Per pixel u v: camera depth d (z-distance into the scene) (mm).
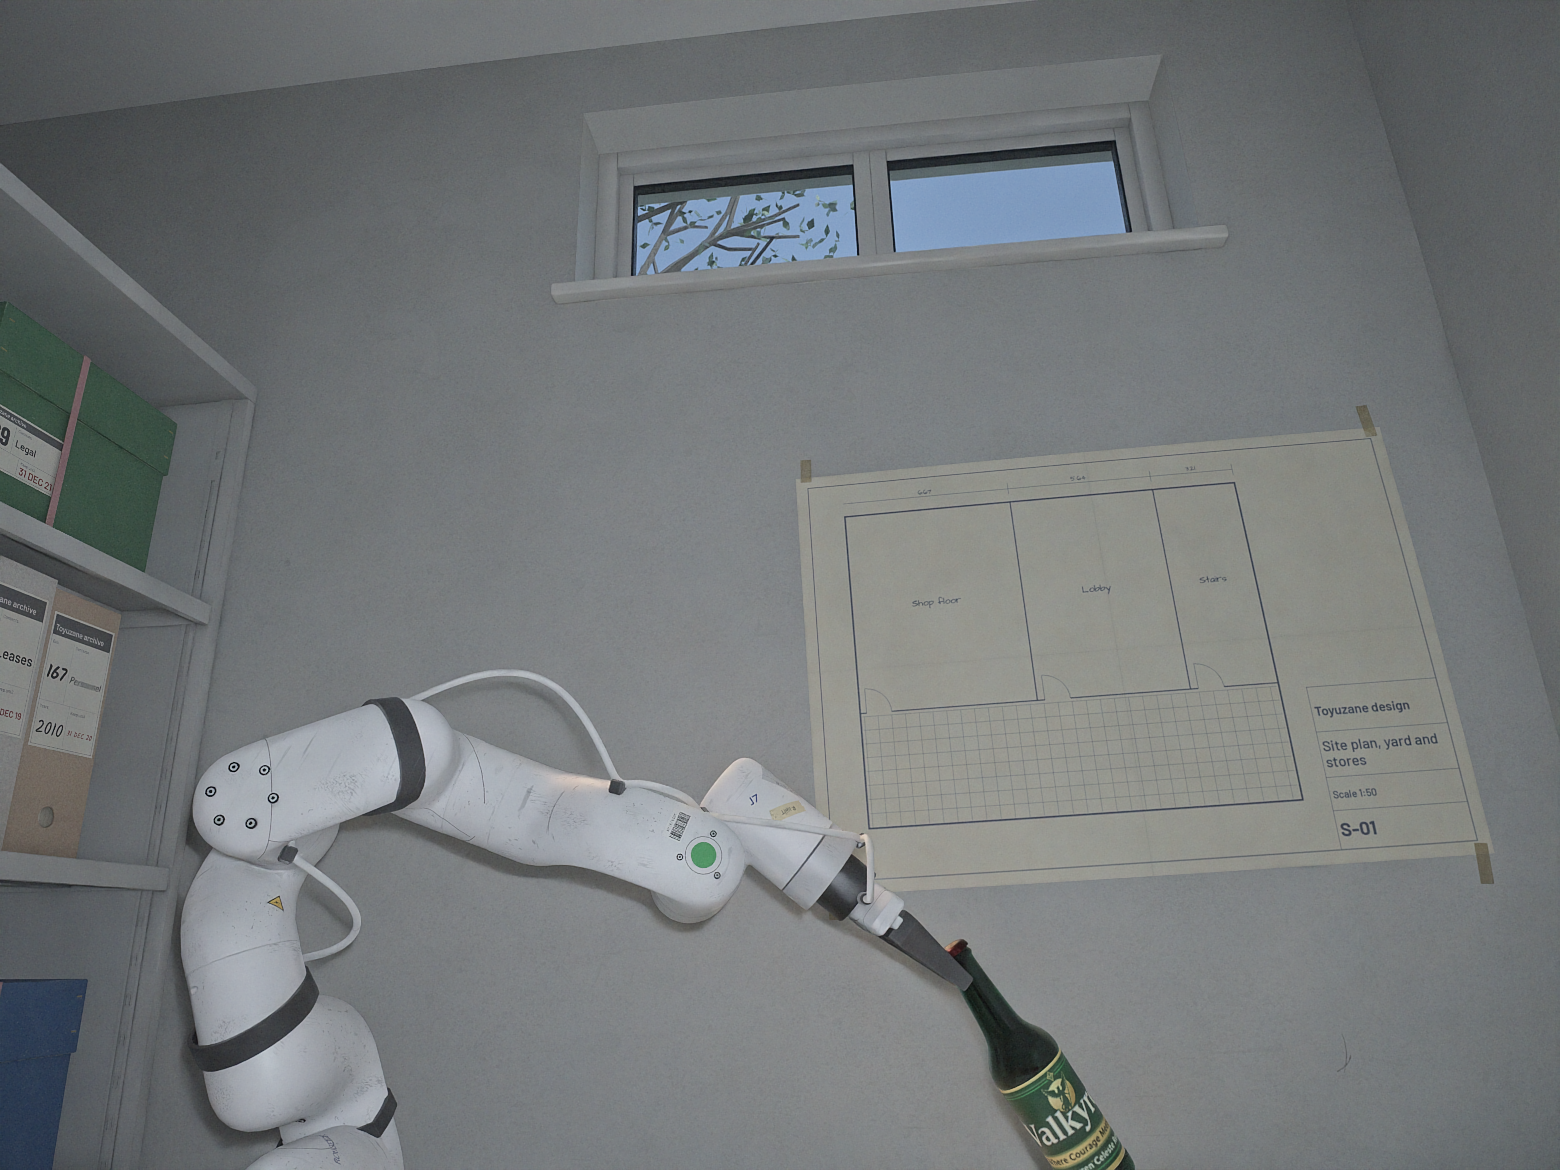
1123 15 1719
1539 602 1289
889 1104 1216
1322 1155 1148
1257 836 1265
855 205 1799
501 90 1817
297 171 1808
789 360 1567
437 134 1799
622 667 1434
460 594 1499
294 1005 771
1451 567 1352
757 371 1567
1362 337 1475
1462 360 1425
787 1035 1254
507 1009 1300
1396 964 1204
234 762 761
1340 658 1325
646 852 799
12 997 1114
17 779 1182
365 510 1563
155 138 1877
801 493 1491
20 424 1180
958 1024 1237
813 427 1525
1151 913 1253
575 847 809
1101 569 1399
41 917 1366
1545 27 1200
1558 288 1215
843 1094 1225
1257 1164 1152
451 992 1314
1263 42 1669
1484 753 1270
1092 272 1560
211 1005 755
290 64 1834
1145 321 1522
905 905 1289
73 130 1910
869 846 848
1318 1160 1147
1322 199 1559
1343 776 1277
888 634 1403
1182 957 1233
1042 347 1527
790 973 1277
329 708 1463
